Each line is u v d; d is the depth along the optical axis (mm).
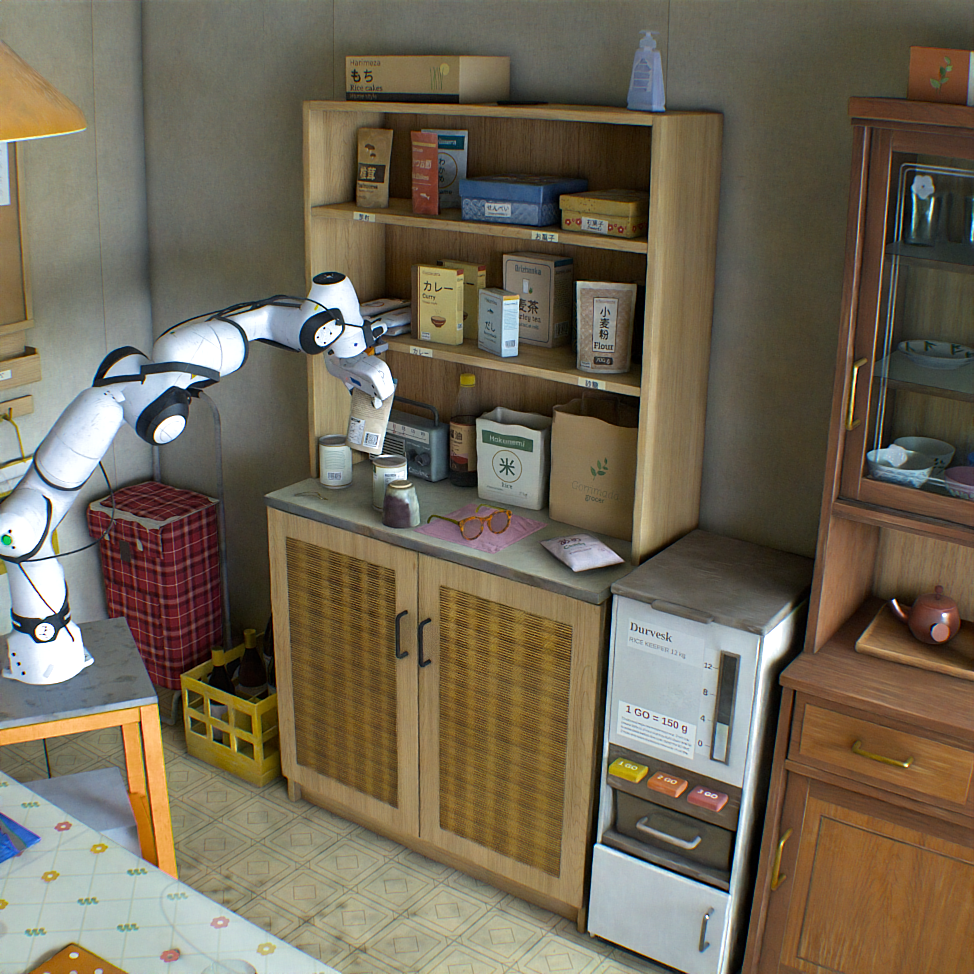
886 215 1987
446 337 2716
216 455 3454
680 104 2475
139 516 3341
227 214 3326
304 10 2986
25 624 2353
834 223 2351
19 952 1571
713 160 2421
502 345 2600
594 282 2466
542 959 2599
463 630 2620
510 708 2599
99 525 3424
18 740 2266
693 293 2459
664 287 2350
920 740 2054
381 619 2757
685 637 2286
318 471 2987
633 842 2505
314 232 2804
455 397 3008
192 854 2927
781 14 2295
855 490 2146
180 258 3483
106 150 3354
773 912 2369
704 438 2641
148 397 2269
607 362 2491
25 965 1547
